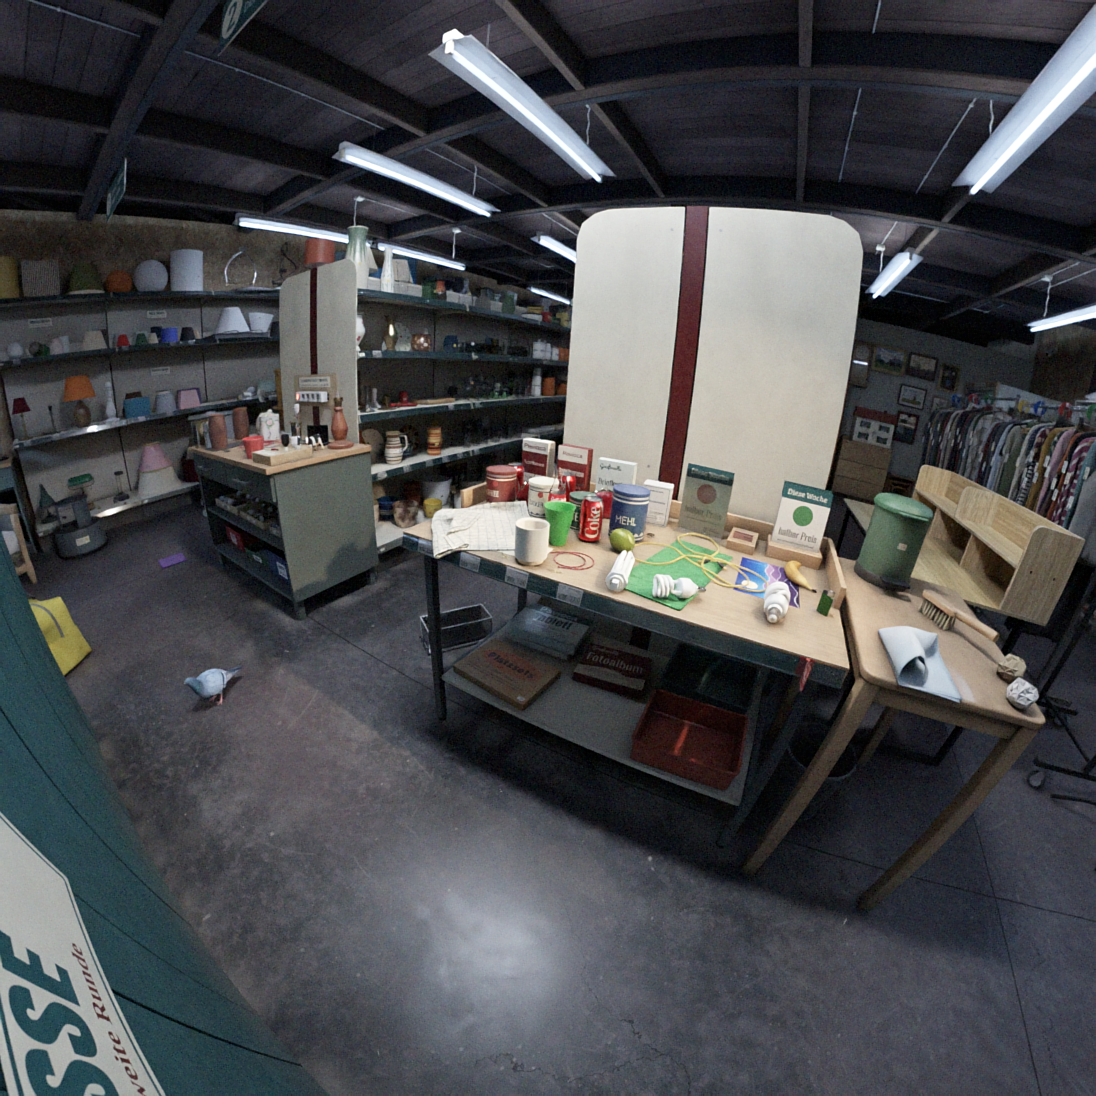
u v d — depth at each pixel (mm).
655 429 1429
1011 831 880
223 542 2473
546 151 2666
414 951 764
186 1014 298
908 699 646
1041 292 2476
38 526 2378
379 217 4154
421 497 3334
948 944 636
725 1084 483
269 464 1671
